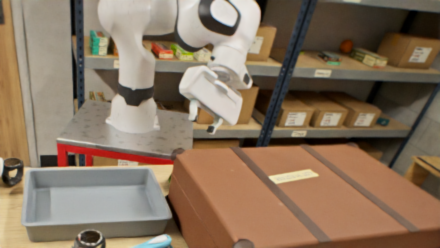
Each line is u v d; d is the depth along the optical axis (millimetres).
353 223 618
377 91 2798
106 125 1189
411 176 2419
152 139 1137
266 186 690
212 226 621
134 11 941
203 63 1898
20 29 2037
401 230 616
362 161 826
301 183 713
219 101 903
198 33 864
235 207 621
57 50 2160
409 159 2627
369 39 2559
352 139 3064
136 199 873
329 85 2726
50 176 853
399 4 1928
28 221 726
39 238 712
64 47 2158
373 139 2914
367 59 2254
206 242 651
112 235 746
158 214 816
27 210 729
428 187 2506
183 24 897
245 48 875
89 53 1807
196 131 2151
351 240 587
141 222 736
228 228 573
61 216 791
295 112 2252
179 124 1258
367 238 595
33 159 2564
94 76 2304
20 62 2147
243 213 609
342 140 2661
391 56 2314
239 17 838
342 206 659
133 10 939
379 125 2525
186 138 1169
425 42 2217
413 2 1938
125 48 1011
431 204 698
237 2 849
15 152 2516
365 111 2367
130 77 1066
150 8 960
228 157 774
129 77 1067
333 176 752
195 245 703
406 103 2622
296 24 1873
